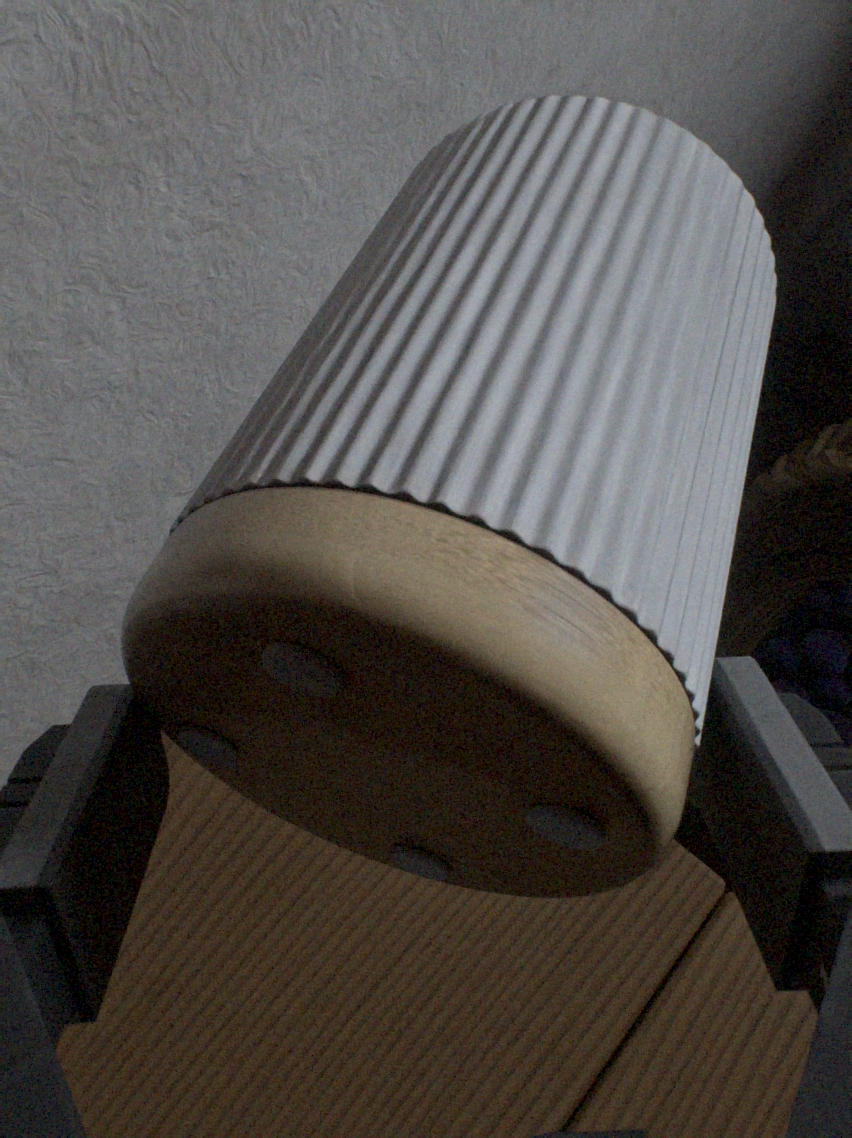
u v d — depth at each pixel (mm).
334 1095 330
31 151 182
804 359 1001
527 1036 337
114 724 110
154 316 238
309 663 87
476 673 80
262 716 105
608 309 109
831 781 97
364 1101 329
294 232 262
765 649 791
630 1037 337
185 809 377
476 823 108
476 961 348
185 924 357
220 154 221
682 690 95
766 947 101
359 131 257
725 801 112
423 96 271
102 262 213
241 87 214
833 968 76
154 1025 342
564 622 84
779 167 645
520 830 105
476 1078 331
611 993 342
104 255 212
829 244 1003
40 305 207
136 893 113
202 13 193
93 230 205
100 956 100
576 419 98
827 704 770
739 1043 333
